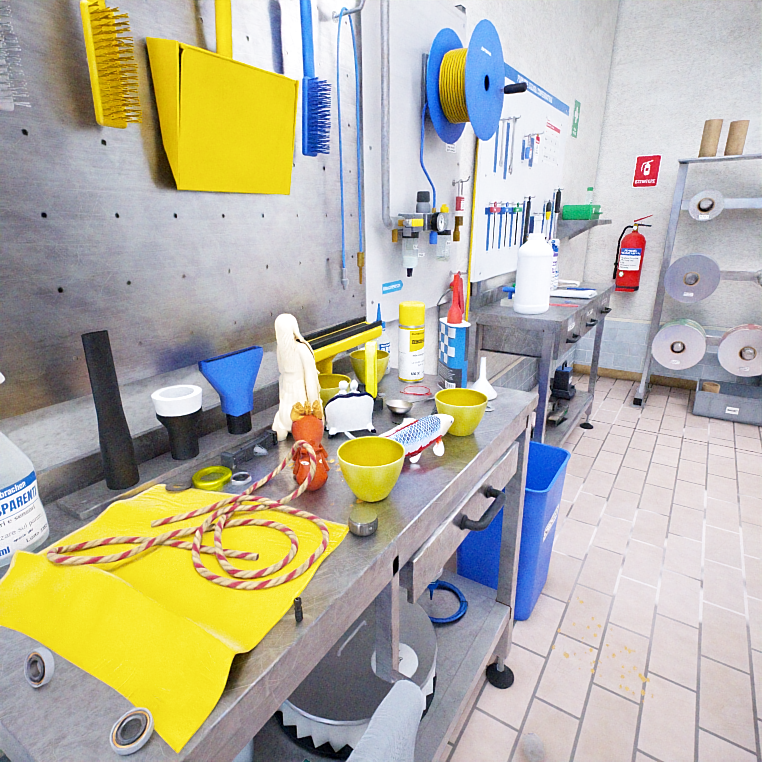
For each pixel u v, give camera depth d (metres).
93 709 0.433
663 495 2.349
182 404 0.795
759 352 3.119
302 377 0.904
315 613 0.530
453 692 1.094
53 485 0.737
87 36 0.655
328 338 1.030
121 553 0.594
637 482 2.461
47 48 0.655
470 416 0.913
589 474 2.535
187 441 0.830
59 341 0.721
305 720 0.983
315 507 0.720
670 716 1.332
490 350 2.105
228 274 0.952
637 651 1.522
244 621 0.519
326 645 0.566
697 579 1.818
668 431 3.031
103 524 0.683
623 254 3.583
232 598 0.551
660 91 3.372
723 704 1.366
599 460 2.678
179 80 0.810
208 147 0.822
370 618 1.171
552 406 2.694
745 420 3.125
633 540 2.028
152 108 0.780
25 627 0.518
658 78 3.360
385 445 0.776
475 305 2.084
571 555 1.939
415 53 1.364
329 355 1.037
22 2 0.628
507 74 1.936
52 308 0.707
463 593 1.373
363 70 1.191
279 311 1.084
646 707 1.355
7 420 0.724
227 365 0.887
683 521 2.154
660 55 3.324
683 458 2.700
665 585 1.787
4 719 0.427
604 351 3.990
